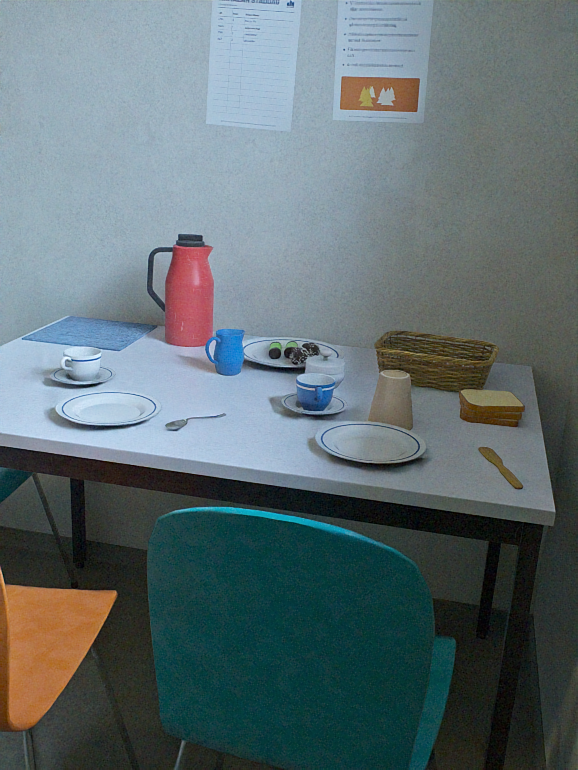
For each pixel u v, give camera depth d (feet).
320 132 6.427
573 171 6.105
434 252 6.504
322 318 6.868
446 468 4.538
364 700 3.356
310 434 4.913
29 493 8.055
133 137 6.771
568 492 6.053
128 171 6.866
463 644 7.114
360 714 3.389
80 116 6.818
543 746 5.716
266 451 4.635
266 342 6.580
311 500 4.447
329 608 3.160
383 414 4.996
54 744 5.771
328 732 3.461
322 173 6.517
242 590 3.229
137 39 6.529
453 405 5.543
